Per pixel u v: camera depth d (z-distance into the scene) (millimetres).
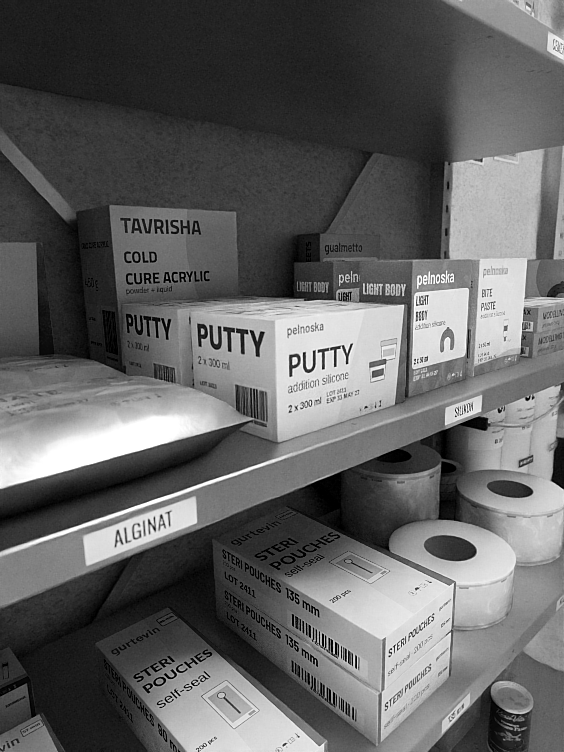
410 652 612
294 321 412
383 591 648
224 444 418
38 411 327
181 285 668
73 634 777
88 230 649
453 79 634
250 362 426
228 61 565
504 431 1428
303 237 936
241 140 885
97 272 648
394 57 562
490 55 561
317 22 475
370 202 1120
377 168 1120
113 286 619
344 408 469
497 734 988
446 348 585
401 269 529
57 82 622
